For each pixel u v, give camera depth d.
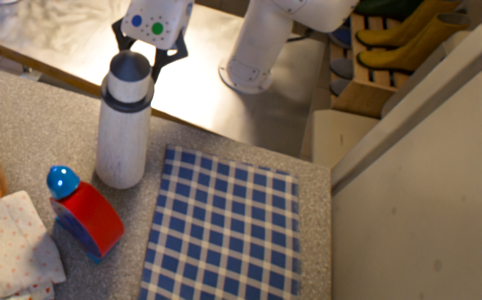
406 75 1.595
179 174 0.672
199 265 0.582
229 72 0.950
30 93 0.803
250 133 0.868
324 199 0.641
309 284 0.565
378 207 0.556
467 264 0.382
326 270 0.576
